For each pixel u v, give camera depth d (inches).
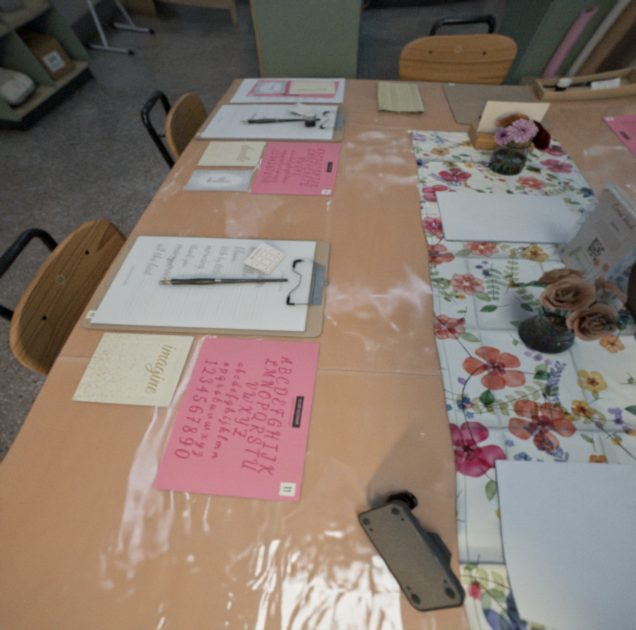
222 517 16.71
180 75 125.59
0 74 100.06
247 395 20.35
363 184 32.39
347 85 46.29
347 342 22.45
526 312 23.67
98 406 20.07
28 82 102.98
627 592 14.92
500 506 16.58
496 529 16.16
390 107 41.28
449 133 37.91
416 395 20.33
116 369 21.38
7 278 65.68
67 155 92.39
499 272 25.81
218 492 17.35
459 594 13.05
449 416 19.52
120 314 23.63
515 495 16.86
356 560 15.58
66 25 116.41
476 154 35.36
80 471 17.91
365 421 19.46
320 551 15.82
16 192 82.63
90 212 76.91
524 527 15.98
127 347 22.28
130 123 102.55
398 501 15.01
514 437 18.81
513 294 24.59
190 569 15.36
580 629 14.31
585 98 43.50
